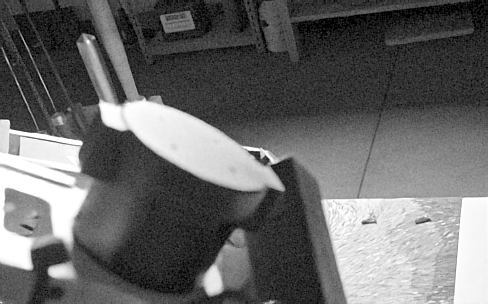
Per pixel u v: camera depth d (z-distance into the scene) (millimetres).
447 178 2319
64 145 738
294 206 291
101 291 242
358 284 934
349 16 3717
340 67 3222
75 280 232
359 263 968
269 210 276
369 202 1073
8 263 222
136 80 3683
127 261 250
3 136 692
